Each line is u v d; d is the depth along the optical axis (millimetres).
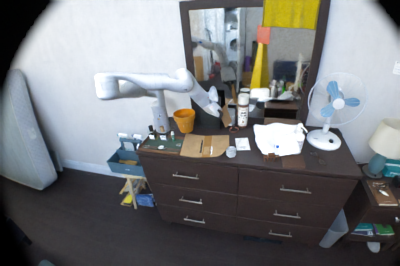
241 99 1159
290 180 997
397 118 1104
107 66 1347
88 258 1392
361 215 1107
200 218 1415
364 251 1318
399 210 982
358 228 1290
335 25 910
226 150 1039
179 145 1146
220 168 1056
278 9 890
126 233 1575
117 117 1626
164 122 1241
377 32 865
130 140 1436
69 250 1438
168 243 1497
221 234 1542
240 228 1380
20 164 1843
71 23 1188
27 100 1622
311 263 1304
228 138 1186
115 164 1452
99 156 2020
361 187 1154
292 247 1415
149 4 1042
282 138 1029
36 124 1753
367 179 1163
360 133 1233
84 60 1353
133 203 1737
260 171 1005
